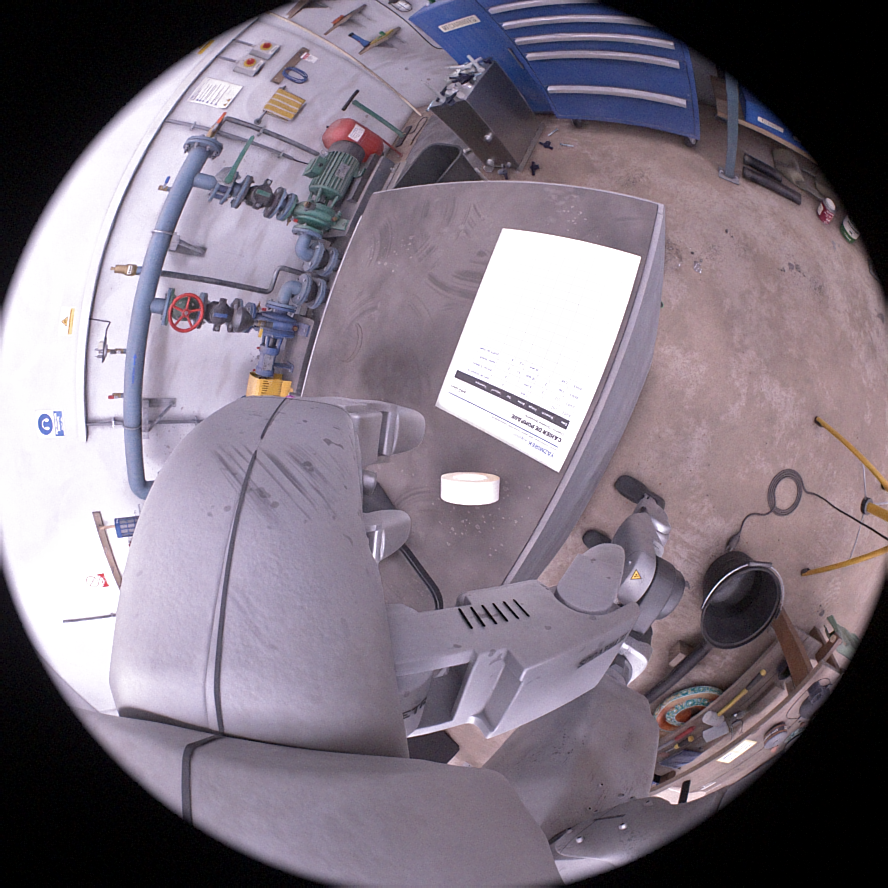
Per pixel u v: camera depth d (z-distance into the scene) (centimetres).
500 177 115.6
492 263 28.7
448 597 33.4
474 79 62.1
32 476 55.7
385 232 37.7
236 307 119.9
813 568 45.1
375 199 39.2
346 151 109.1
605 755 12.8
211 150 64.1
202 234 110.2
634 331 23.2
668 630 82.5
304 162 125.4
